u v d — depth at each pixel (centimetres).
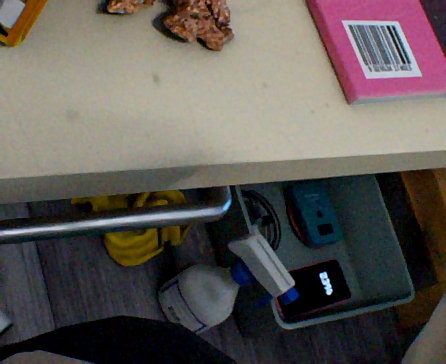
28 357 8.7
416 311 128.3
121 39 27.1
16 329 98.8
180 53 28.1
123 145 25.4
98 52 26.3
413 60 33.9
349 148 30.6
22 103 24.1
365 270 128.3
